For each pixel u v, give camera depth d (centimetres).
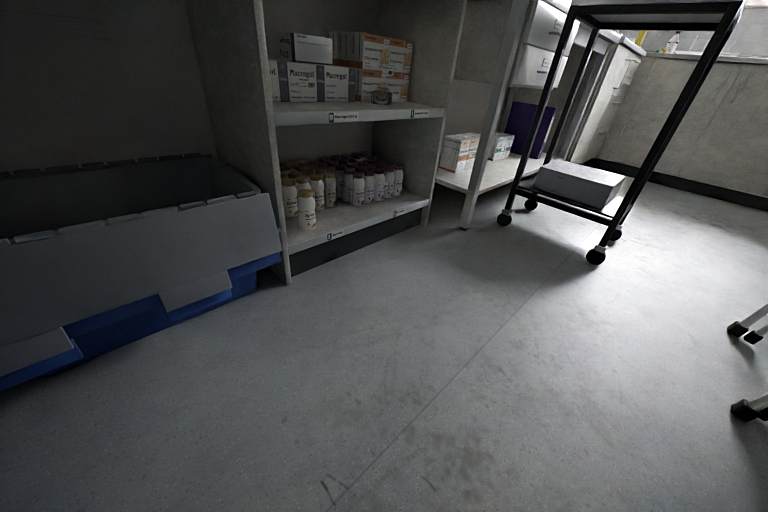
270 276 101.9
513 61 110.9
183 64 87.9
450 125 194.5
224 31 72.0
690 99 117.8
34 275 51.1
